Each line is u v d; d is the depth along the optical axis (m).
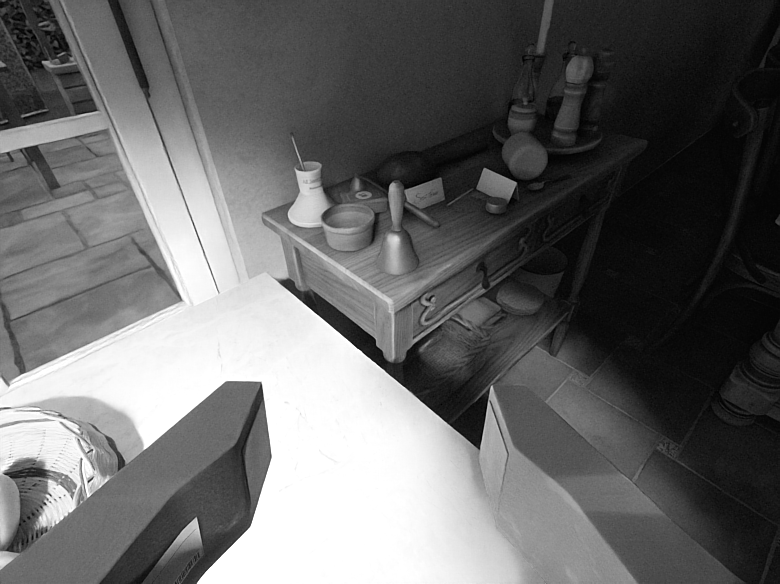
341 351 0.628
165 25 0.601
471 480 0.470
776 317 1.692
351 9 0.774
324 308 1.099
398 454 0.497
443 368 1.211
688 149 2.955
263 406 0.101
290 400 0.561
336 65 0.805
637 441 1.288
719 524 1.099
